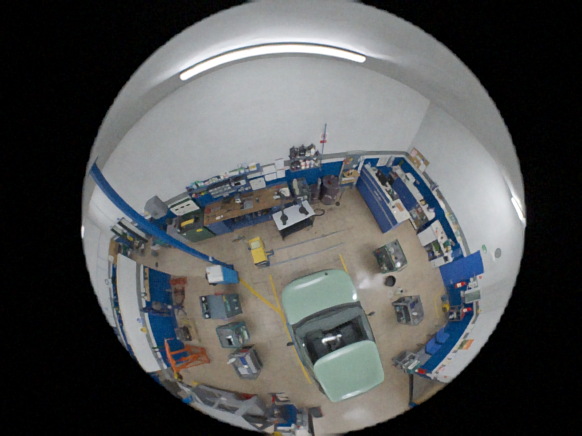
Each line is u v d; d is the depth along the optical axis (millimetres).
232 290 3118
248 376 1294
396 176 4675
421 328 2256
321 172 3906
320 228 4137
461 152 1696
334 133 2811
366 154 3685
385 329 2525
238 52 363
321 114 2305
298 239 3951
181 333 1684
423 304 2718
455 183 2280
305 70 1397
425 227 3927
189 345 1783
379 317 2754
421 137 2983
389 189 3784
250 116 1943
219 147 2227
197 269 3293
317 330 2001
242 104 1679
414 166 3802
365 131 2902
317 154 3003
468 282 1711
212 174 2699
